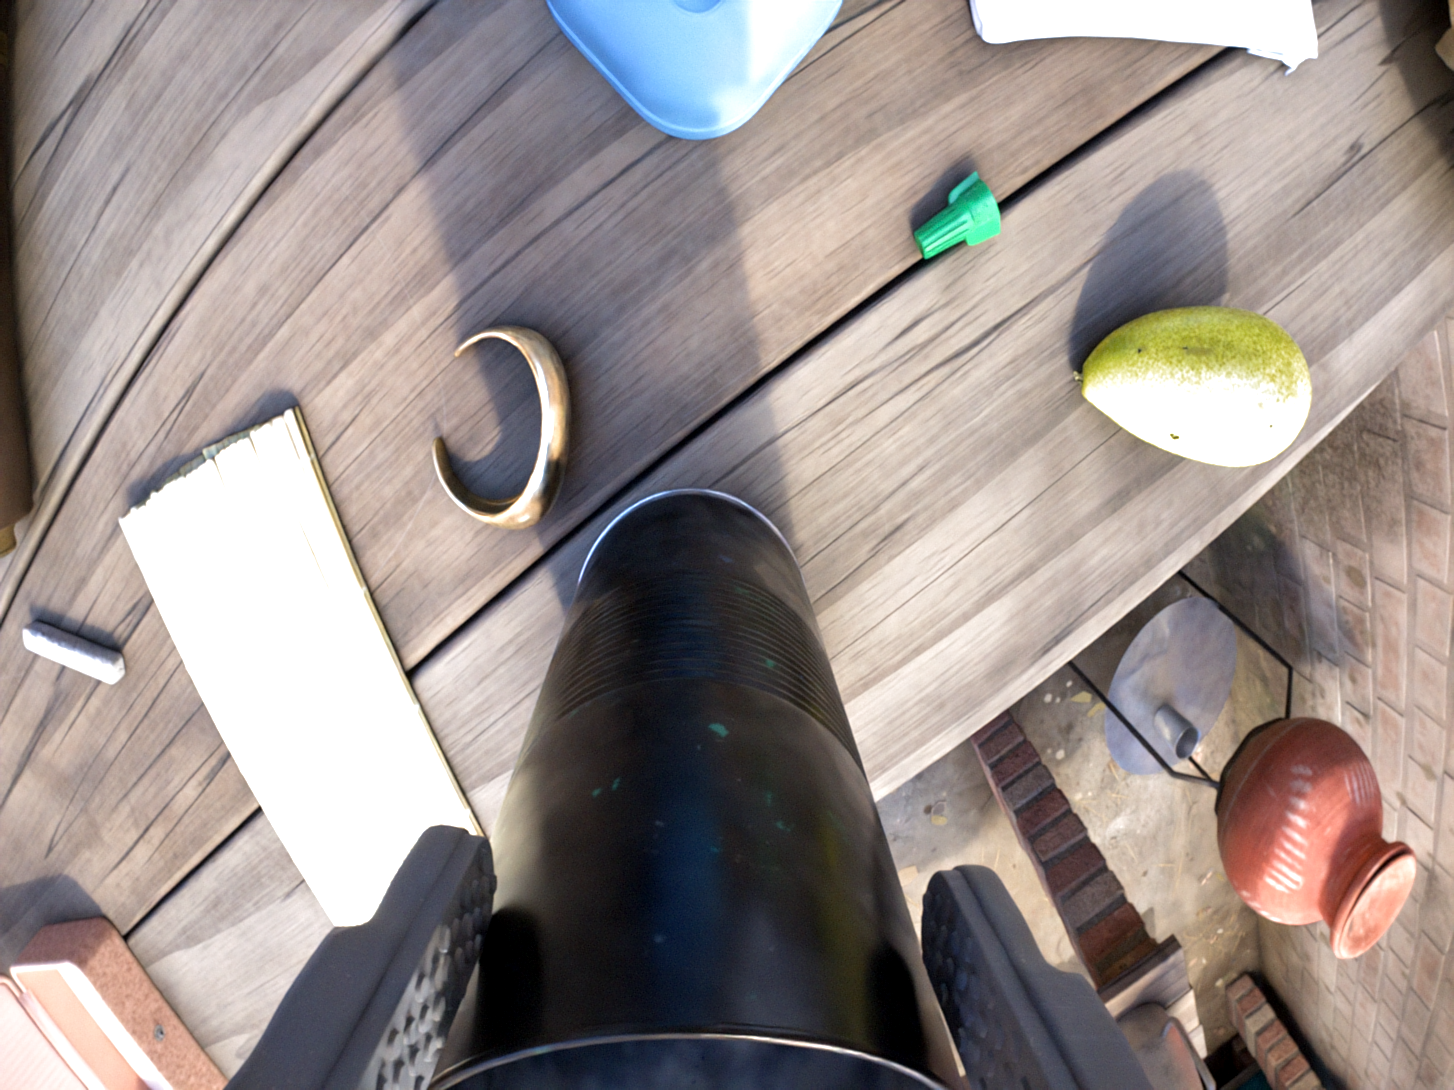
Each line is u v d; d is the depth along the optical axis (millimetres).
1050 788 1214
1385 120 216
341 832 286
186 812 292
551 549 273
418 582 261
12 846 299
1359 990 1253
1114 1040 62
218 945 323
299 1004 56
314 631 256
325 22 192
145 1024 317
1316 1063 1664
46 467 230
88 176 195
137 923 334
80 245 203
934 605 277
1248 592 1272
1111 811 1620
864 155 222
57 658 247
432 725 281
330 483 245
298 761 275
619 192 222
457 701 278
